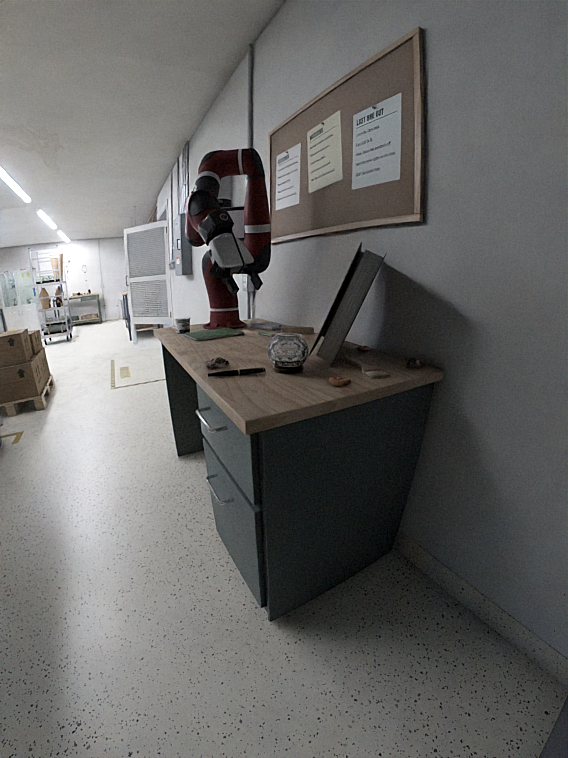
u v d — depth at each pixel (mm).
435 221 693
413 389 736
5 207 3224
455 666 601
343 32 710
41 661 568
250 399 571
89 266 7252
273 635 741
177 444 1635
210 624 767
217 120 1746
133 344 4642
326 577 844
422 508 915
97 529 1093
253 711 536
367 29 636
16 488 1260
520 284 548
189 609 810
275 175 1266
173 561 988
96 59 1119
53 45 942
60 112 1534
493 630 676
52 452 1612
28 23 778
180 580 913
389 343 937
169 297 4038
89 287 7441
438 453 836
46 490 1280
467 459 749
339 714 525
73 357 3937
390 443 758
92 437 1819
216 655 674
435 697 534
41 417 2064
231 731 489
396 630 733
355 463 704
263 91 1201
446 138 586
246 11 935
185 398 1578
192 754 434
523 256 525
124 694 539
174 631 733
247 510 648
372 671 624
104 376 3060
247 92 1331
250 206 1044
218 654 678
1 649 566
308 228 1150
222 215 711
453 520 808
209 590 885
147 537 1087
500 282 588
